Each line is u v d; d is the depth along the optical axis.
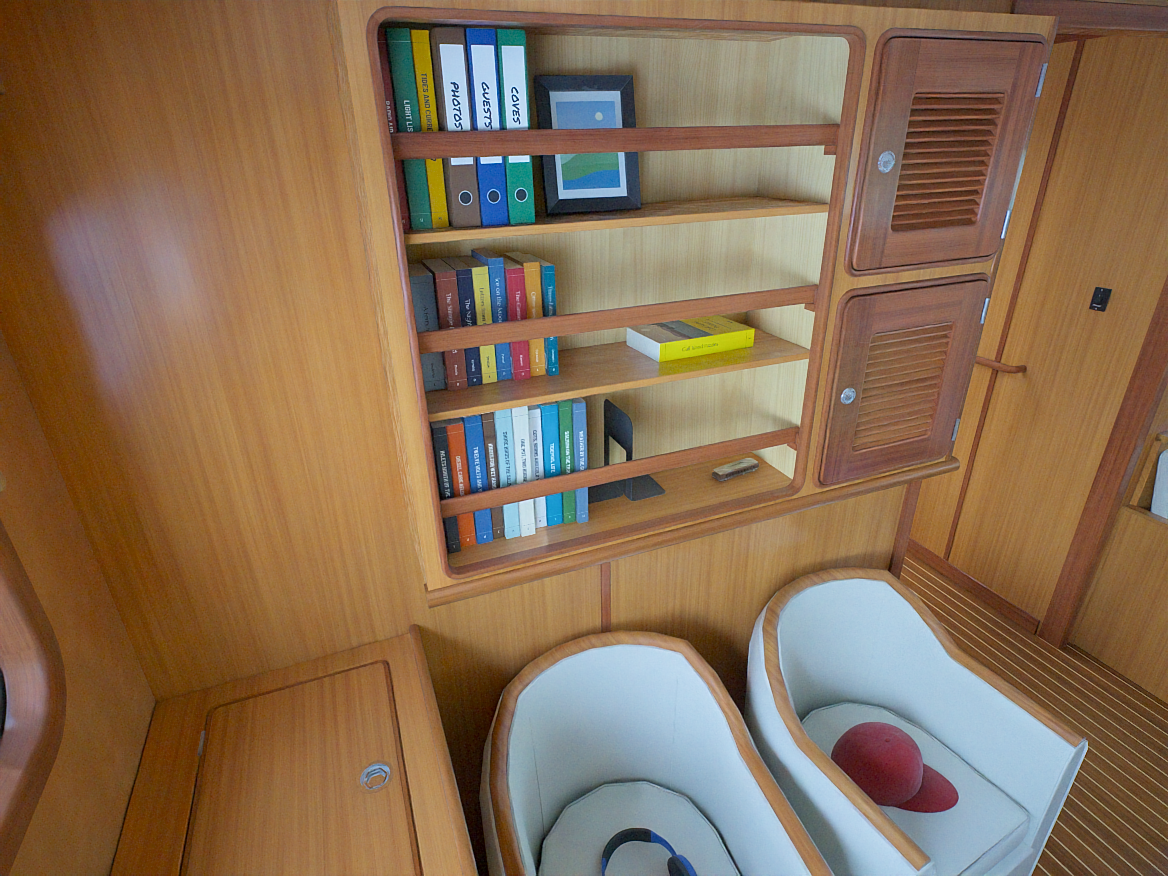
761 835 1.215
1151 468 2.088
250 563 1.103
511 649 1.398
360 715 1.094
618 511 1.139
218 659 1.150
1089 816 1.794
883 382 1.161
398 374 0.832
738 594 1.606
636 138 0.855
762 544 1.567
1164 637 2.109
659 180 1.100
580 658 1.388
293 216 0.926
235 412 1.000
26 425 0.870
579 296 1.128
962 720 1.519
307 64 0.863
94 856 0.837
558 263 1.090
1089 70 1.958
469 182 0.813
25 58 0.760
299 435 1.050
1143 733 2.036
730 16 0.813
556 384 0.988
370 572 1.196
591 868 1.300
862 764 1.420
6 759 0.716
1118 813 1.800
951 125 0.999
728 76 1.074
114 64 0.791
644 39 1.002
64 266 0.850
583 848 1.337
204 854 0.884
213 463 1.017
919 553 2.890
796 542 1.611
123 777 0.960
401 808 0.938
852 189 0.983
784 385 1.202
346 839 0.898
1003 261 2.310
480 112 0.787
